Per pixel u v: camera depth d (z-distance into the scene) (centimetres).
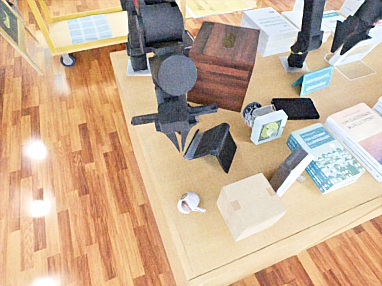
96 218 140.5
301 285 122.8
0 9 194.1
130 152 167.9
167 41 42.6
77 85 206.5
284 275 125.3
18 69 217.2
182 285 73.8
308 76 85.6
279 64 99.9
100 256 128.7
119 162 163.0
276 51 103.2
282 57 101.3
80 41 207.4
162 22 38.8
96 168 159.9
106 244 132.3
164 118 39.7
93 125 181.1
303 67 97.6
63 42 211.2
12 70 216.2
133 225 138.7
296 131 72.2
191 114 48.2
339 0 313.8
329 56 104.2
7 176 154.8
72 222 138.8
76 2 293.6
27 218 139.5
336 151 68.3
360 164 72.2
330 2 309.8
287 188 64.7
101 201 146.7
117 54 101.3
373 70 99.2
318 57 103.6
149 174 72.5
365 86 93.2
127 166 161.3
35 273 123.2
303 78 85.1
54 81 208.8
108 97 198.8
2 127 178.1
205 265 55.3
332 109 85.5
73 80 210.1
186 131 50.0
